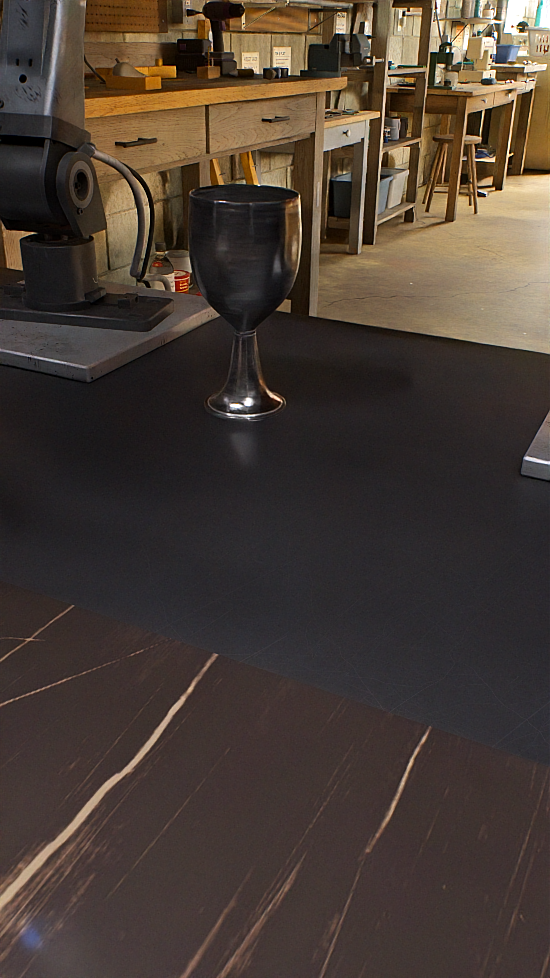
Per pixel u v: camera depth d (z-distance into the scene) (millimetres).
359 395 645
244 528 468
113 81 2200
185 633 385
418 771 314
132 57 3039
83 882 270
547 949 253
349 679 359
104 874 273
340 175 4940
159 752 320
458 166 5274
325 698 347
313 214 3261
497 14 7503
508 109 6339
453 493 508
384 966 247
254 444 564
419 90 5044
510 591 419
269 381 668
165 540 455
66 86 673
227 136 2550
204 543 453
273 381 668
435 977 245
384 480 522
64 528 464
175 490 505
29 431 576
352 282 4048
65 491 502
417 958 250
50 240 731
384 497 502
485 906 265
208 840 285
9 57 668
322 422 598
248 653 373
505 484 520
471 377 684
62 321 740
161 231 3495
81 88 693
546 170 7683
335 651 376
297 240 552
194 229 543
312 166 3176
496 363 714
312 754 320
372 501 498
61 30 659
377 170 4596
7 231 1804
